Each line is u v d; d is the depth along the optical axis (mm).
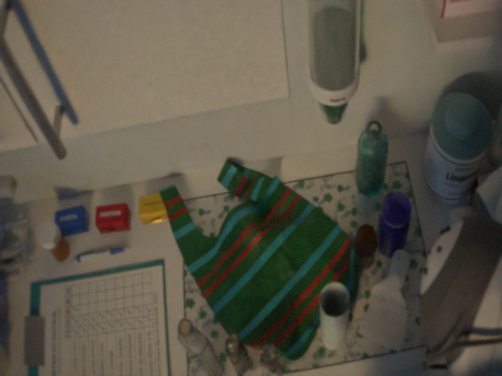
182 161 1153
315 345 997
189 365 995
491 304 413
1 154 1048
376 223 1100
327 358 984
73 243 1129
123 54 491
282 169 1175
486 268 419
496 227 444
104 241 1126
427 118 1154
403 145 1179
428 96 1099
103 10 449
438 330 432
